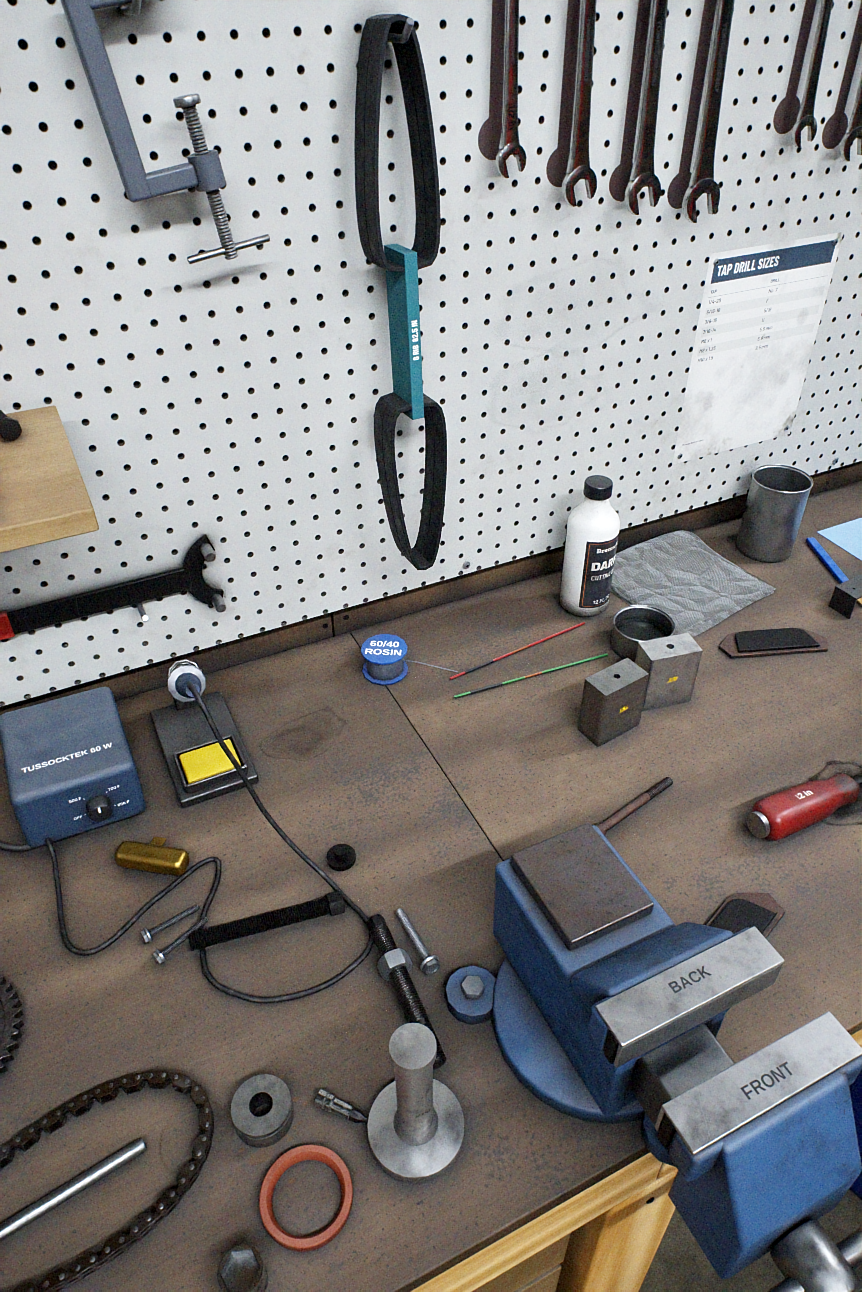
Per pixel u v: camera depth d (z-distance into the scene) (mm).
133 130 679
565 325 954
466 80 766
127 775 825
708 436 1147
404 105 756
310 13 687
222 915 781
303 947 756
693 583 1162
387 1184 613
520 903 654
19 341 727
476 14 740
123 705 994
